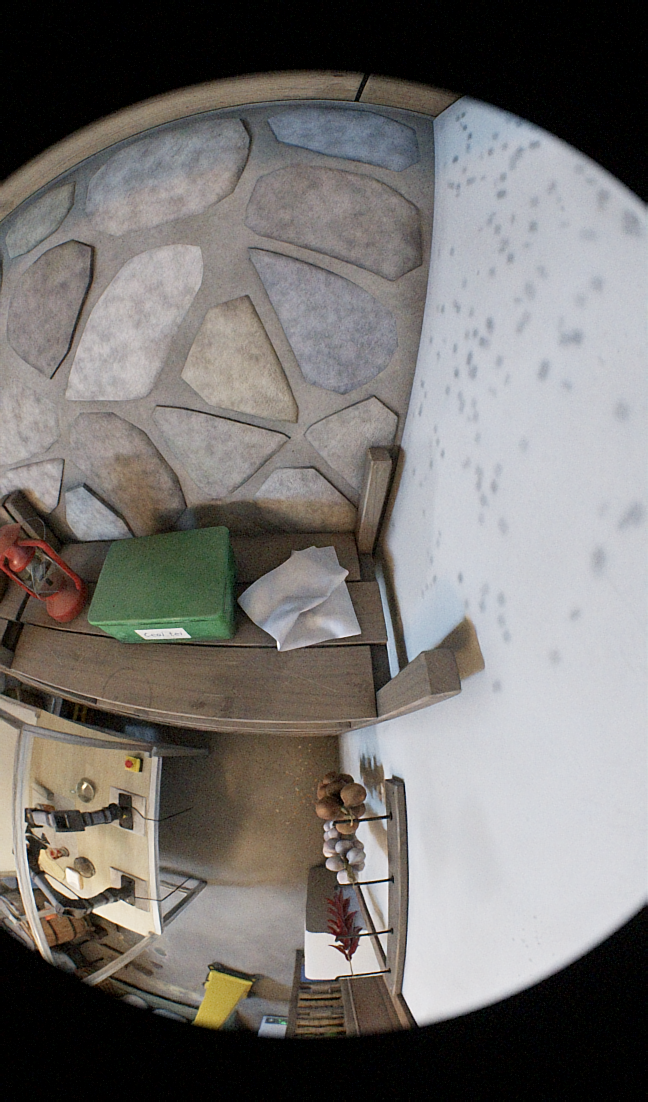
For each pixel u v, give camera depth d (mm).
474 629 243
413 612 421
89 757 905
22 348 218
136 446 418
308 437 432
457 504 276
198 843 1194
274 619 444
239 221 171
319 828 1322
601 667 94
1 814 391
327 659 433
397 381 357
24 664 385
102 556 571
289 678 414
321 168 110
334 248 205
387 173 110
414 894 218
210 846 1190
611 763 64
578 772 85
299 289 248
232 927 722
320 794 582
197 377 336
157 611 372
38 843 354
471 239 125
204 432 410
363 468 482
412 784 351
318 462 479
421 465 368
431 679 214
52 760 837
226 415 399
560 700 121
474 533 245
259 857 1167
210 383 346
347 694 397
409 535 436
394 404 388
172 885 826
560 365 106
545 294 90
